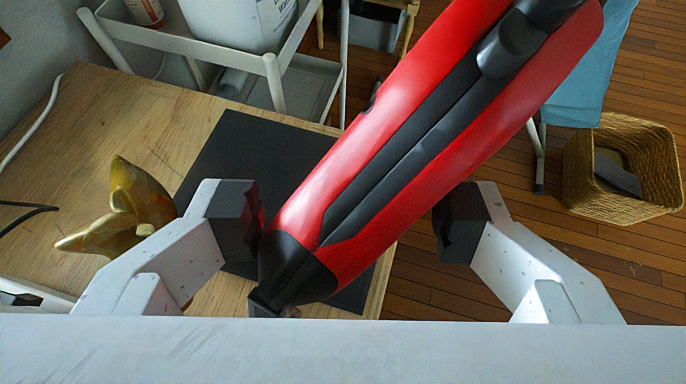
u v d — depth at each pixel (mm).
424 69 64
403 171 72
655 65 1596
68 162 427
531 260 74
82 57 550
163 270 78
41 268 369
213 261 92
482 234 85
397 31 1515
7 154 430
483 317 1079
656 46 1654
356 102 1450
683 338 53
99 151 435
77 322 56
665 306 1109
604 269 1158
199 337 53
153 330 54
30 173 419
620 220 1198
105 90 479
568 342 52
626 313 1096
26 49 469
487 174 1311
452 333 54
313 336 53
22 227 388
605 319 62
